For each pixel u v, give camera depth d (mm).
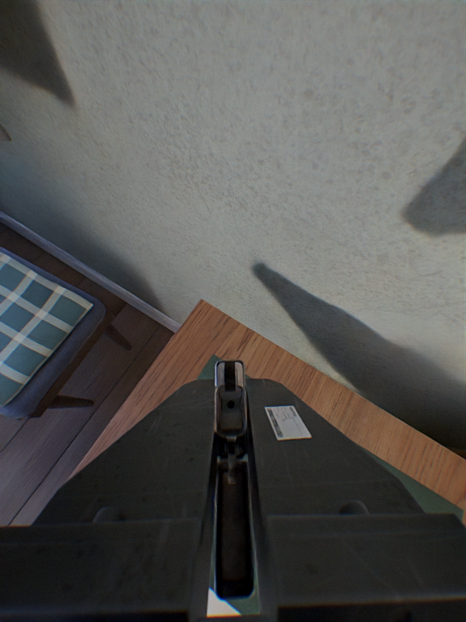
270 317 504
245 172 259
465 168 166
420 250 228
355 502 50
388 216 219
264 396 102
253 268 394
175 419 87
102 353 1005
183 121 248
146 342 1041
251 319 562
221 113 222
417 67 142
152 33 198
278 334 551
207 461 69
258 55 175
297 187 242
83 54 245
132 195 406
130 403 278
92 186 451
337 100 173
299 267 335
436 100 148
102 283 1028
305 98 181
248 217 309
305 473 65
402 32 134
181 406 95
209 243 402
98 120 308
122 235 560
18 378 530
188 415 90
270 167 240
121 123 293
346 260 283
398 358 385
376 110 166
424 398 443
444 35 128
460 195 179
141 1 185
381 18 134
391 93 156
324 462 69
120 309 1070
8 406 531
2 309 569
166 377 291
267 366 309
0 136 267
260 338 319
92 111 301
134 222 479
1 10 252
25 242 1106
